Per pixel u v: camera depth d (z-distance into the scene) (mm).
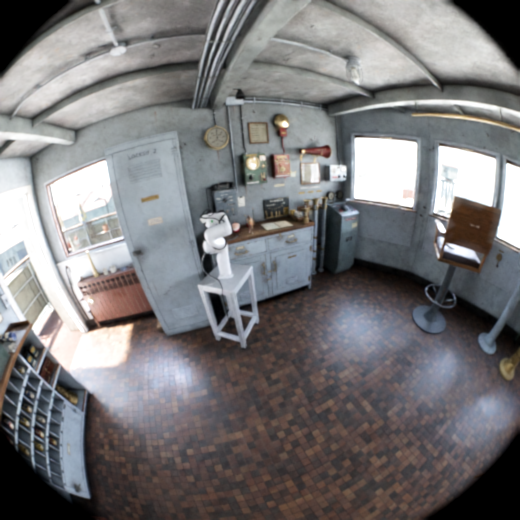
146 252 1469
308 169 2250
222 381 1391
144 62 623
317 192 2432
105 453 555
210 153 1789
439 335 1367
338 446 786
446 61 336
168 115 1466
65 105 546
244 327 1966
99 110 974
